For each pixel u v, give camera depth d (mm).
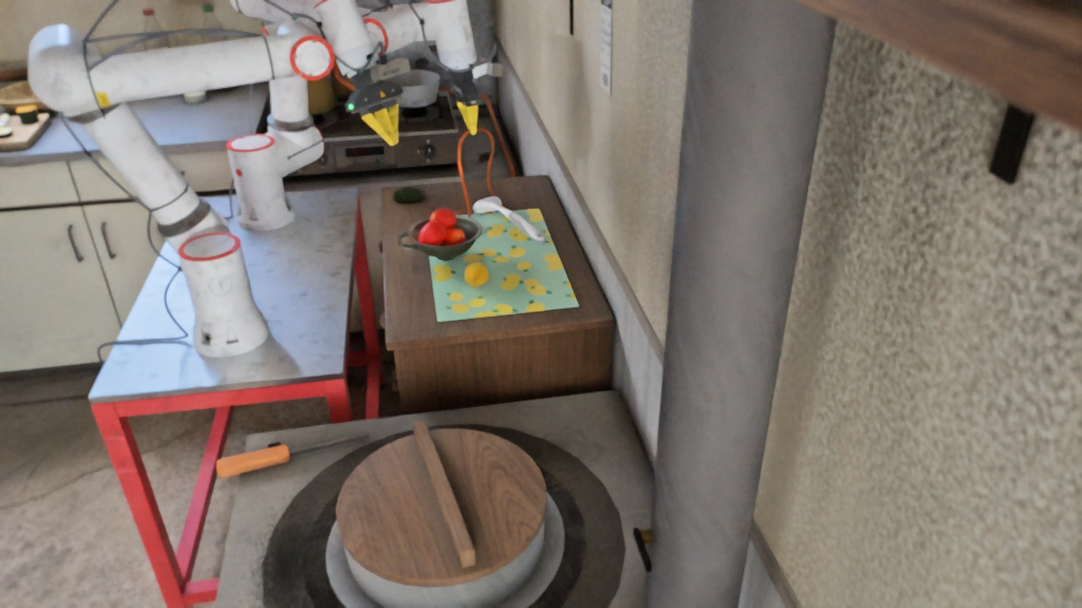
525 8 2287
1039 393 506
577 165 1809
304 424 2570
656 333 1329
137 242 2564
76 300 2625
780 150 645
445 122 2678
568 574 1243
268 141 2104
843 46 687
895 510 681
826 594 822
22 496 2317
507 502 1244
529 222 1940
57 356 2713
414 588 1139
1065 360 483
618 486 1400
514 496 1255
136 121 1565
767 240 686
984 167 534
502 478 1288
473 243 1760
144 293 1882
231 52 1449
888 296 659
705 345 746
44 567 2102
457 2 1745
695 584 905
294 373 1616
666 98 1157
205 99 2749
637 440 1499
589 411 1571
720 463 811
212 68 1437
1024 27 168
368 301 2534
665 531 891
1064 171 469
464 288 1684
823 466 800
